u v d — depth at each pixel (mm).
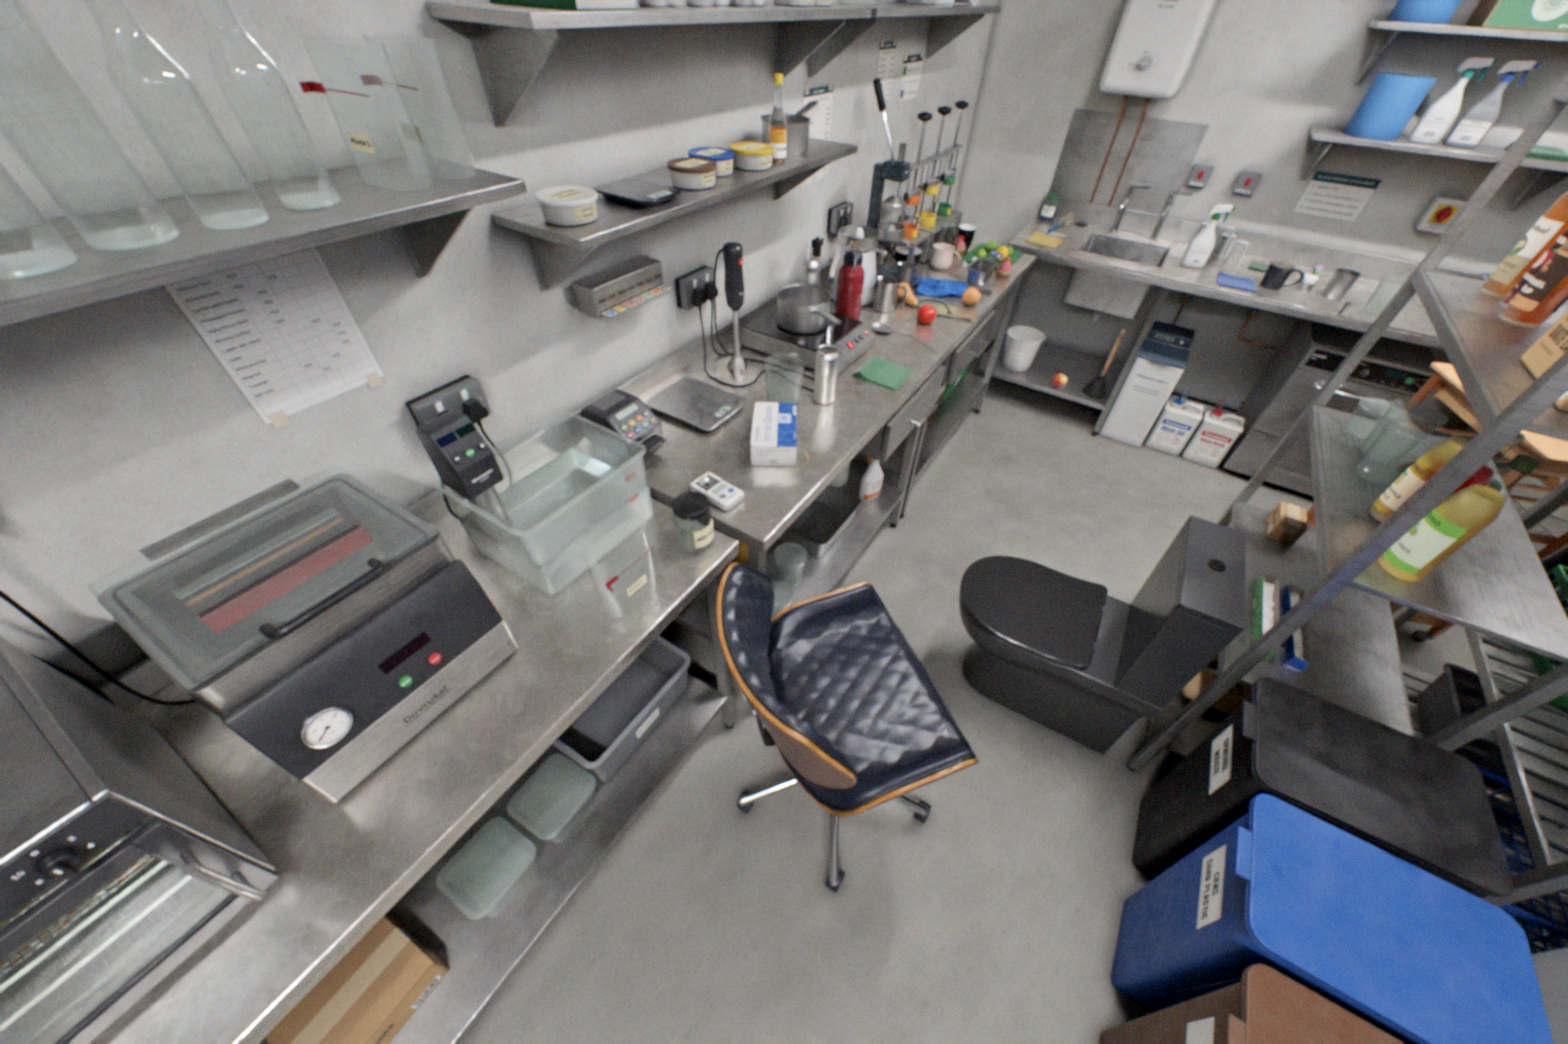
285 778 892
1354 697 1463
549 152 1222
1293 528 1830
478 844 1427
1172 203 2905
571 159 1270
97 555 872
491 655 1011
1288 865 1069
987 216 3463
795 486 1452
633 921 1524
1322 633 1608
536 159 1204
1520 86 2213
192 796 781
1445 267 2594
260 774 895
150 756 789
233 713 721
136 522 895
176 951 704
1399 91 2212
